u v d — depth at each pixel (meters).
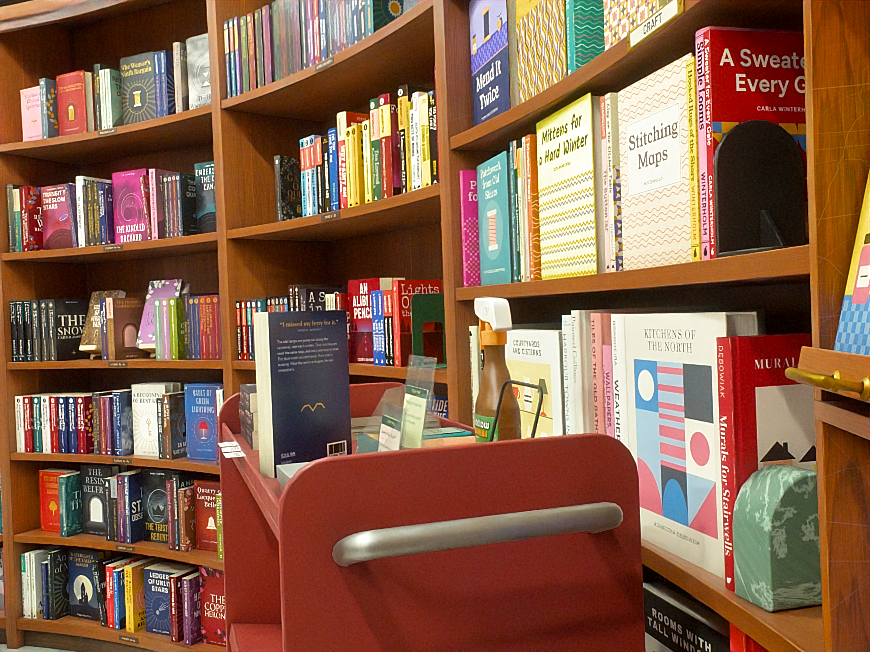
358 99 2.416
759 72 0.918
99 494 2.918
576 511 0.796
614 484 0.881
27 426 2.975
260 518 1.542
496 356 1.072
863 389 0.506
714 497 0.955
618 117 1.154
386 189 1.936
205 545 2.678
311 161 2.199
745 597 0.876
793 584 0.843
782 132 0.917
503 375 1.068
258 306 2.410
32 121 2.979
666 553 1.047
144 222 2.764
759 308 1.303
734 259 0.839
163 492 2.780
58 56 3.201
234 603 1.527
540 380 1.413
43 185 3.126
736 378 0.897
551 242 1.357
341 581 0.790
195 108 2.545
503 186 1.506
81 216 2.859
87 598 2.949
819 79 0.641
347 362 1.192
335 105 2.475
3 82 2.999
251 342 2.438
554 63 1.317
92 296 3.023
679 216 0.997
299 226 2.229
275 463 1.092
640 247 1.086
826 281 0.643
